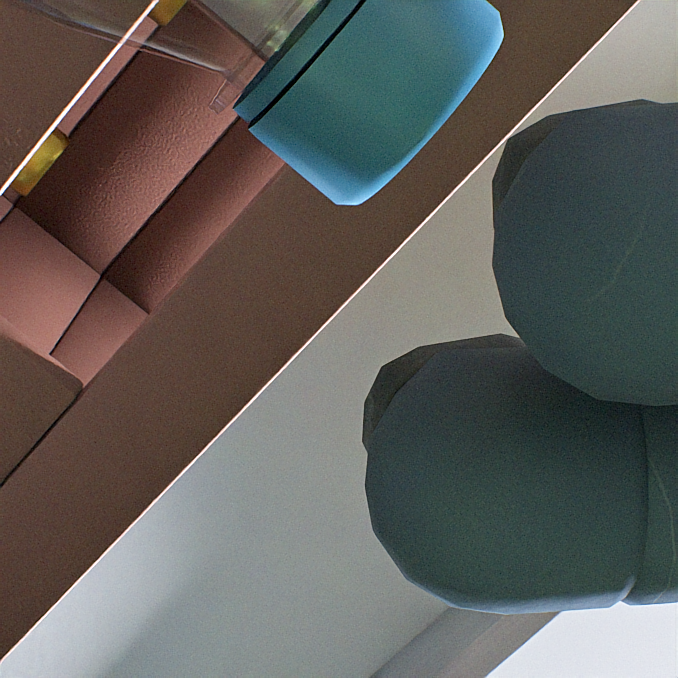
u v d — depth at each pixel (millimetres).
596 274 74
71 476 483
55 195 770
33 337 713
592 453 85
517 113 419
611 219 73
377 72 201
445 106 203
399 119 203
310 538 898
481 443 85
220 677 943
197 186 758
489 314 832
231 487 892
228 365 461
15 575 501
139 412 471
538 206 76
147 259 777
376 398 94
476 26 206
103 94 747
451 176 429
